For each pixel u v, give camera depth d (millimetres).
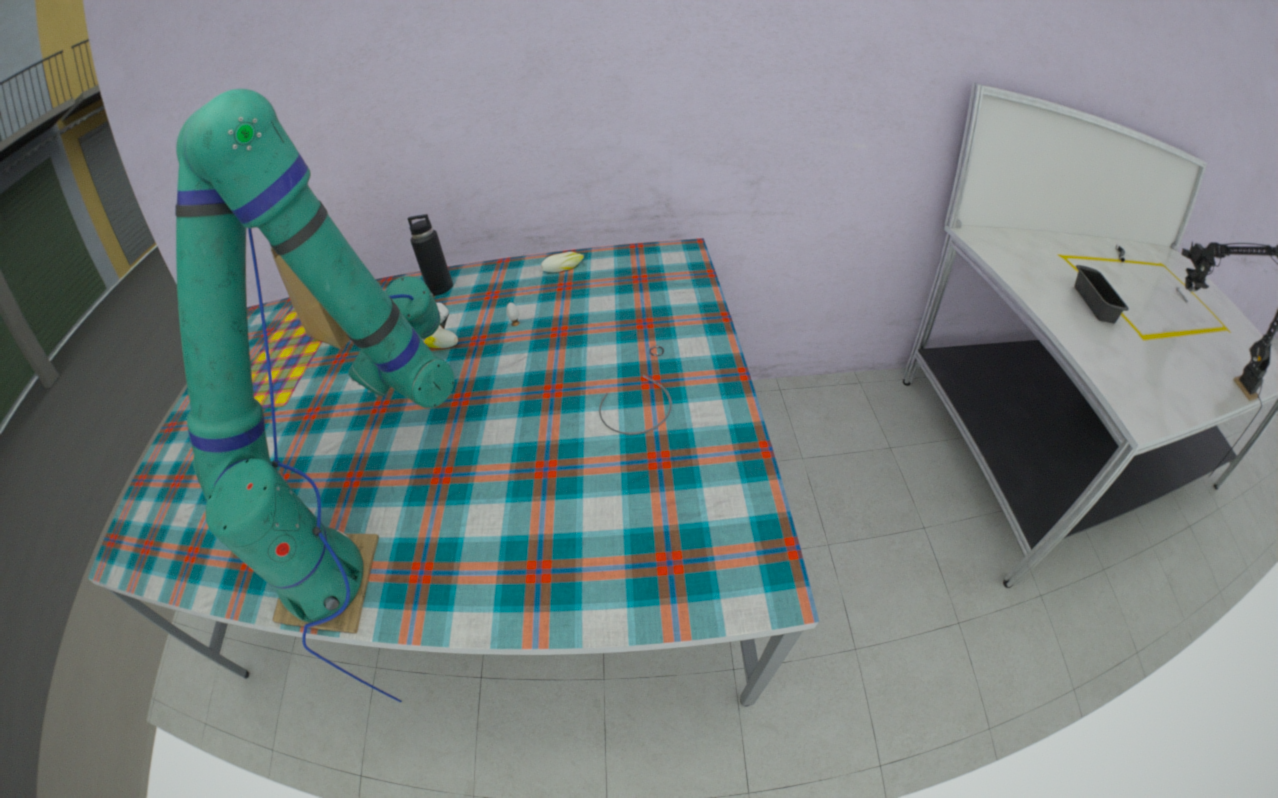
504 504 940
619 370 1200
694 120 1485
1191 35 864
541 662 1427
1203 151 1267
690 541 861
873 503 1765
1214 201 1449
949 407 1824
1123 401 947
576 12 1218
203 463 647
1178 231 1597
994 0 1090
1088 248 1571
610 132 1503
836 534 1689
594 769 1172
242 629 1437
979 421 1707
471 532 896
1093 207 1566
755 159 1583
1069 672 1126
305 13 1063
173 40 949
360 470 1016
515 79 1353
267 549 612
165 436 1134
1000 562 1499
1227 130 1121
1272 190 1237
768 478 946
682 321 1326
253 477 632
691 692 1335
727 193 1672
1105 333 1154
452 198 1620
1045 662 1183
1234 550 1159
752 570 810
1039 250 1533
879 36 1255
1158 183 1426
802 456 1959
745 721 1252
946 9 1152
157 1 805
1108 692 1015
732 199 1688
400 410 1150
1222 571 1123
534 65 1327
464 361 1268
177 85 1080
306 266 616
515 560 850
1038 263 1459
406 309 936
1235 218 1483
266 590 787
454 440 1069
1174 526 1383
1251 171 1221
